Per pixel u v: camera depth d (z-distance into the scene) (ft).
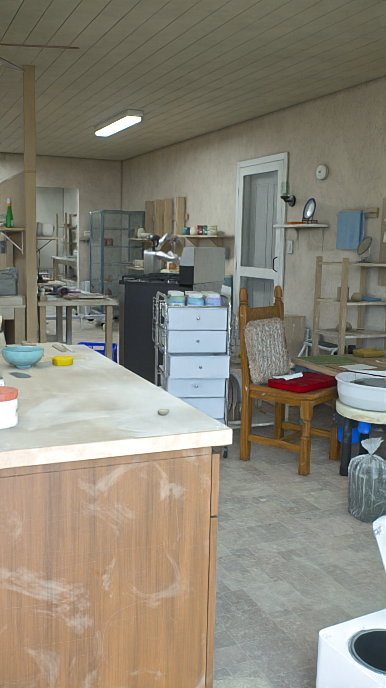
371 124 17.306
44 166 34.396
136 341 18.984
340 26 13.040
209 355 13.651
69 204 46.863
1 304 17.080
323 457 13.338
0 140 29.495
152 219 31.822
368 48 14.452
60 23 13.253
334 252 18.953
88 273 36.058
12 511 4.327
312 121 19.705
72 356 7.468
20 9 12.494
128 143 29.502
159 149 30.920
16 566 4.388
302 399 12.086
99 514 4.565
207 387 12.858
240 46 14.524
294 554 9.143
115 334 29.978
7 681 4.473
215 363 12.484
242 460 13.039
